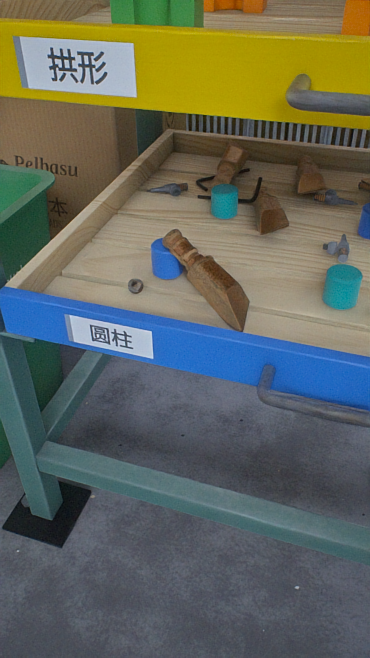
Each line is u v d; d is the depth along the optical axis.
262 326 0.453
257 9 0.471
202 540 0.644
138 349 0.435
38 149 0.879
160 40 0.290
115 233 0.580
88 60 0.309
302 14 0.467
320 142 1.210
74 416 0.800
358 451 0.743
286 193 0.652
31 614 0.580
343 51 0.266
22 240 0.641
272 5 0.510
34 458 0.587
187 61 0.292
